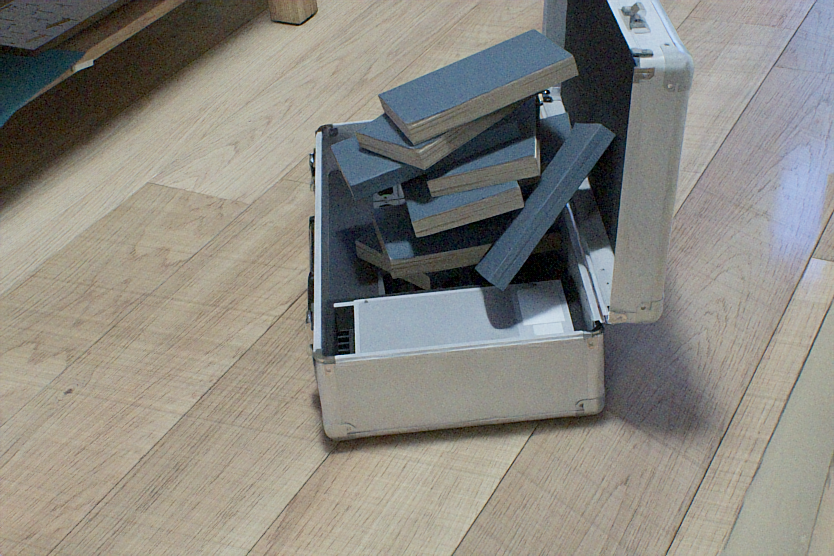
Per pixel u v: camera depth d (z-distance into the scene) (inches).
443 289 51.95
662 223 43.76
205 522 45.68
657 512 44.24
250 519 45.61
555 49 52.10
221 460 48.28
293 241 60.35
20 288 59.04
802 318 52.34
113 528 45.81
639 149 42.21
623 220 43.61
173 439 49.49
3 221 64.17
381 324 50.20
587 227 51.19
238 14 83.24
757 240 57.19
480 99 50.66
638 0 44.43
